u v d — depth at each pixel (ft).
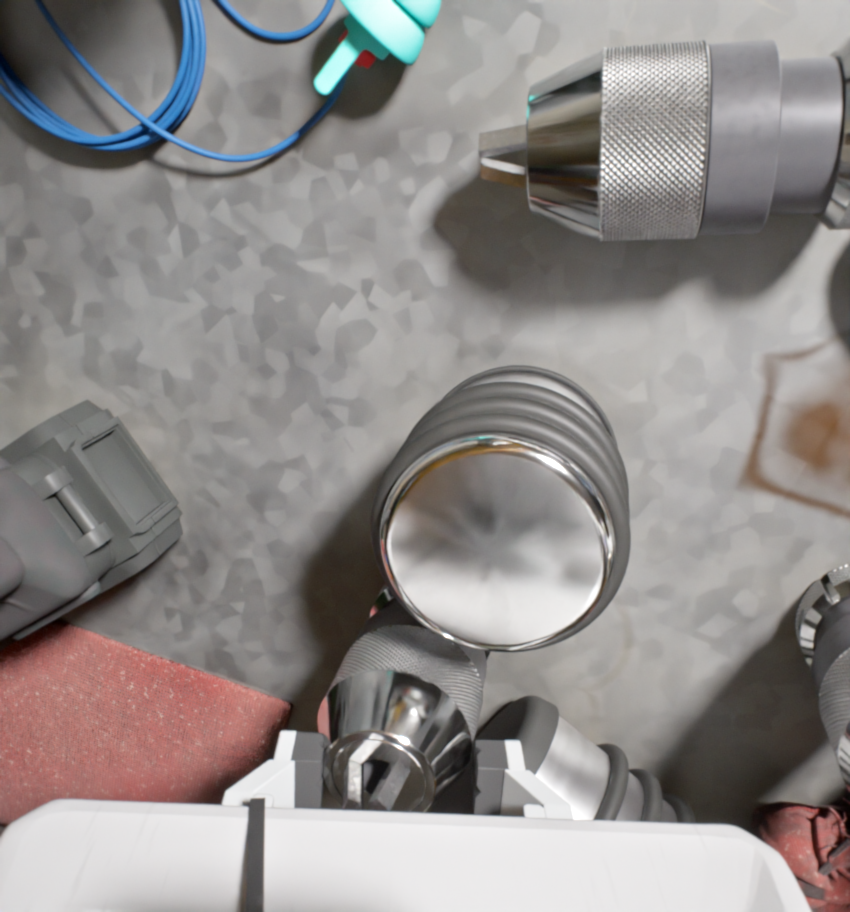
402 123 0.944
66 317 1.105
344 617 1.197
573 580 0.811
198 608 1.237
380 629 1.005
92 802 0.762
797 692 1.112
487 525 0.804
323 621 1.206
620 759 1.073
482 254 0.981
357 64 0.876
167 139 0.957
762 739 1.147
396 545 0.833
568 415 0.841
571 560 0.803
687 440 1.016
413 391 1.056
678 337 0.975
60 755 1.385
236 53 0.949
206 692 1.282
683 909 0.688
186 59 0.925
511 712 1.134
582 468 0.793
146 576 1.233
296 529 1.159
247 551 1.186
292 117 0.963
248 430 1.117
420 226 0.982
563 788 1.015
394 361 1.047
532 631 0.840
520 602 0.829
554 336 1.000
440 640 0.985
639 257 0.951
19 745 1.394
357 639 1.039
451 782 0.919
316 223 1.002
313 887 0.686
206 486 1.160
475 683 0.987
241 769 1.322
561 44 0.888
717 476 1.026
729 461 1.017
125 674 1.300
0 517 0.946
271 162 0.986
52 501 0.994
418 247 0.991
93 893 0.668
